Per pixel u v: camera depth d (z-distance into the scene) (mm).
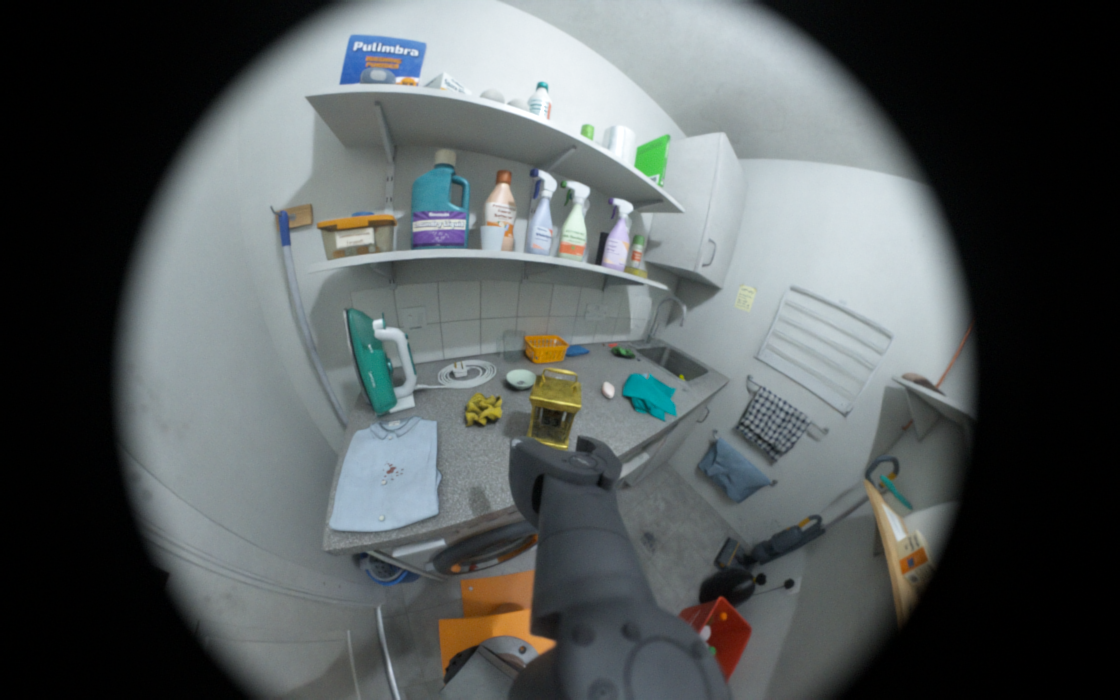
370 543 209
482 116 231
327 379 470
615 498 138
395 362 643
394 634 390
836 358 436
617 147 380
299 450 417
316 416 542
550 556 86
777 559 515
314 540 333
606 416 584
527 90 300
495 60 197
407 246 475
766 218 569
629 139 412
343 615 281
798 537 428
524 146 362
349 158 235
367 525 221
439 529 271
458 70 191
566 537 94
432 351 701
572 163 437
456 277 610
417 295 571
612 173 454
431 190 338
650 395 673
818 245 387
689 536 962
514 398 603
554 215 633
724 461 1007
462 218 415
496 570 785
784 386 709
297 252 289
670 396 711
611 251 620
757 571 582
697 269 708
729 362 1006
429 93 141
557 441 436
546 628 55
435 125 237
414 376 504
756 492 844
